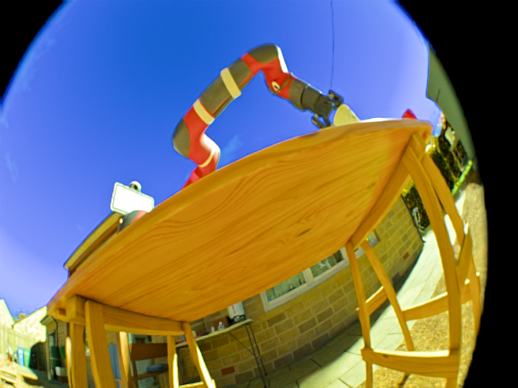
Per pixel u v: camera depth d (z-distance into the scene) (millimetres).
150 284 320
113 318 339
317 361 1471
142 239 205
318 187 244
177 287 379
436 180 137
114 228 1997
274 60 335
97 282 240
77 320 238
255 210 243
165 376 2247
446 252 97
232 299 677
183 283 371
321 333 1990
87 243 2062
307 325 2091
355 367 822
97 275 224
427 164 156
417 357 155
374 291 1892
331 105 354
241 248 327
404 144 187
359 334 1336
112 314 340
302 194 247
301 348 2005
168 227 207
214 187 187
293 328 2135
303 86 371
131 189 765
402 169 236
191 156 557
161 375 2327
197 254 288
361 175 250
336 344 1585
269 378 1754
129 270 251
